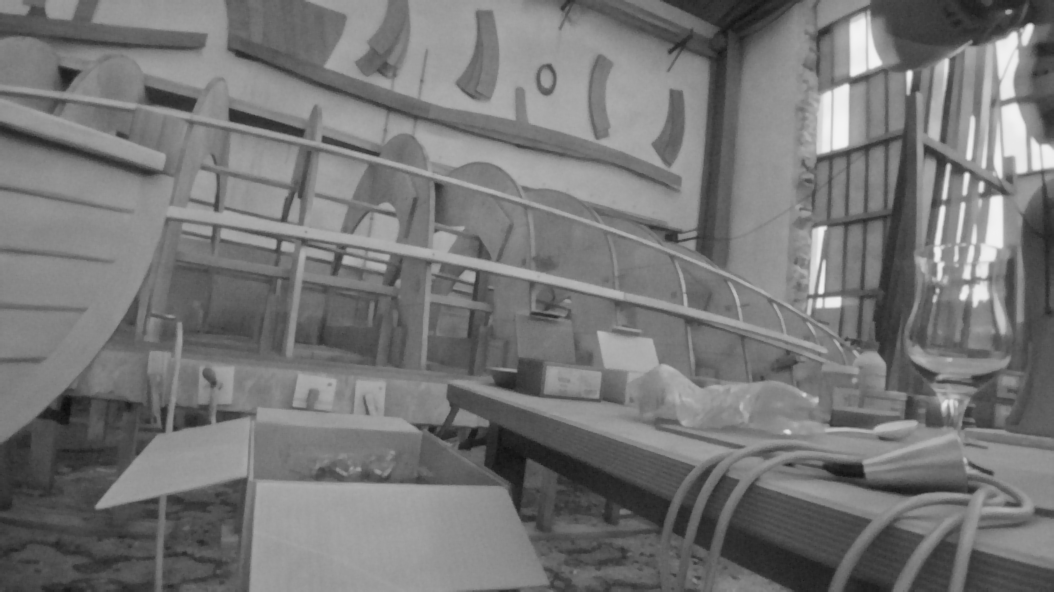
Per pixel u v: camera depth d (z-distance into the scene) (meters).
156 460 0.558
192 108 2.880
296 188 2.355
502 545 0.491
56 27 4.404
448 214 3.261
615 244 3.176
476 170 2.936
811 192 6.361
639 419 0.567
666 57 7.229
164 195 0.913
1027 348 3.905
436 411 1.768
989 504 0.225
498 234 2.488
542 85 6.388
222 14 5.095
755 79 7.113
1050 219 0.790
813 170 6.334
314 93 5.440
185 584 1.567
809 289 6.309
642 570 2.238
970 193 2.183
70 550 1.617
